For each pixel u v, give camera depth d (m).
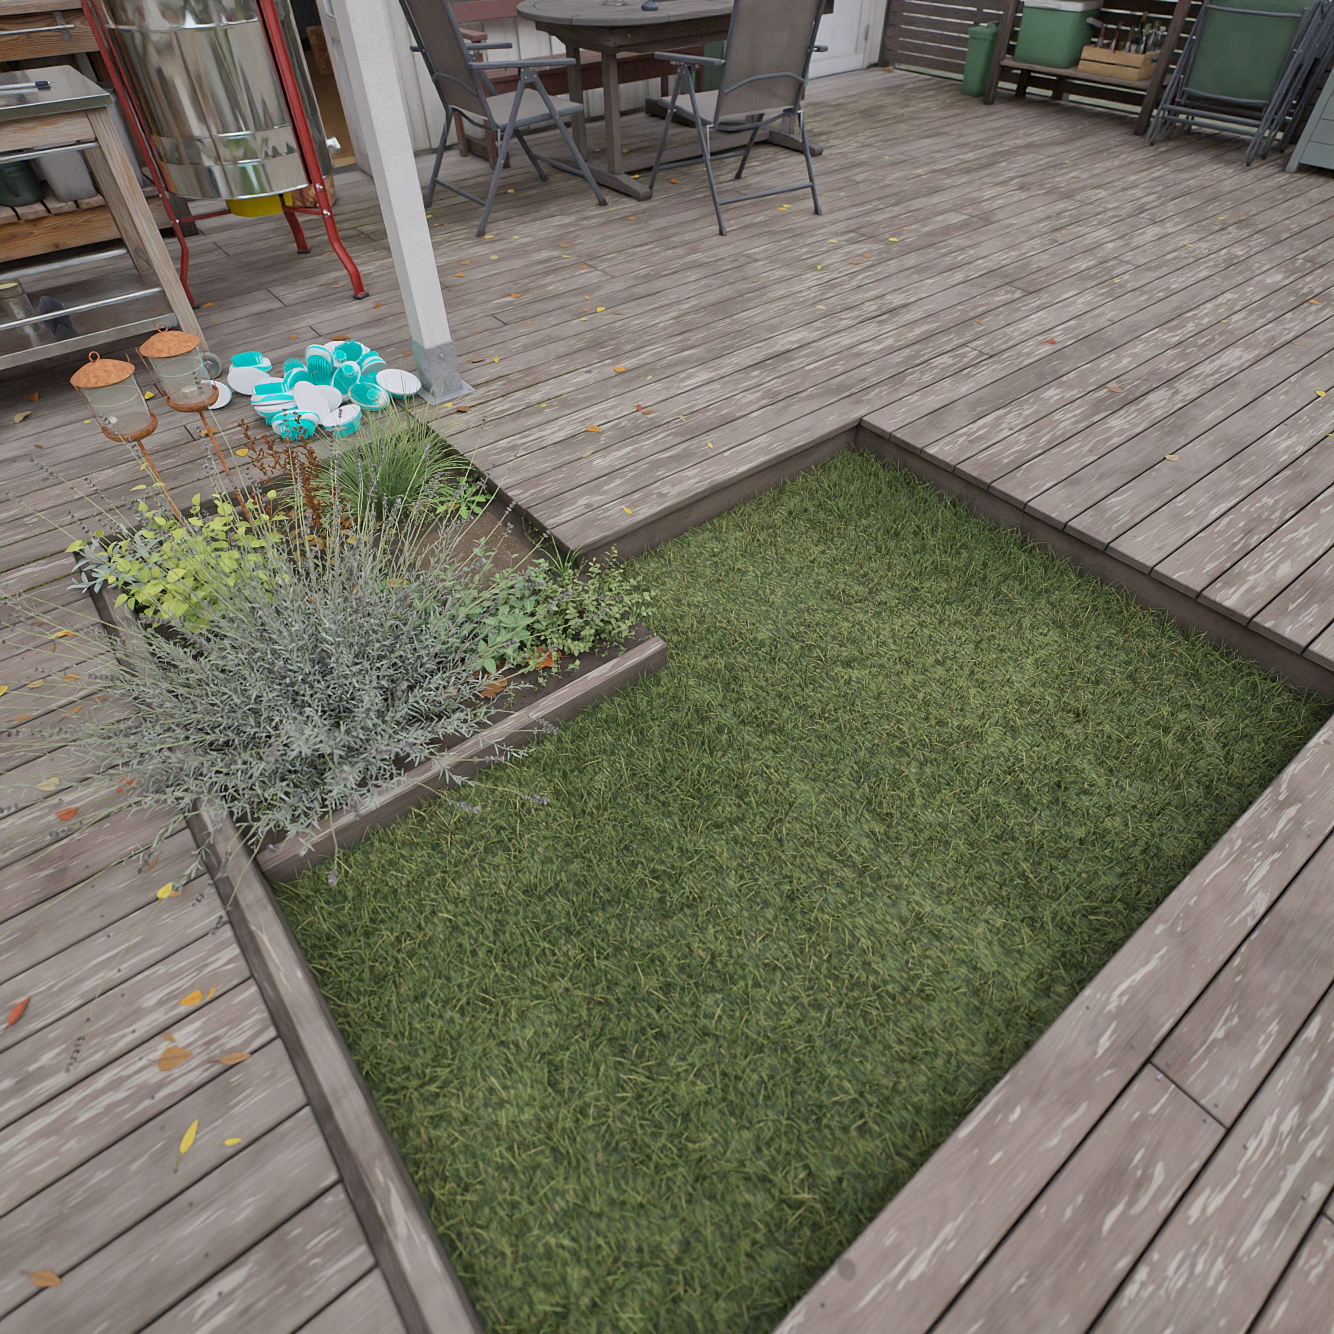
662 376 2.805
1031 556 2.301
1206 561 2.055
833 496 2.518
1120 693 1.918
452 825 1.664
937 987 1.441
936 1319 1.120
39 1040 1.262
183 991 1.313
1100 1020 1.263
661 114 5.408
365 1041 1.389
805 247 3.679
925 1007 1.417
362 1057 1.371
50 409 2.695
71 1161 1.145
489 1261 1.171
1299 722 1.817
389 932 1.514
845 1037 1.363
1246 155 4.386
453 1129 1.292
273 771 1.634
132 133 3.861
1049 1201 1.097
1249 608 1.929
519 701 1.856
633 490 2.315
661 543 2.358
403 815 1.714
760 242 3.730
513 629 1.947
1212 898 1.405
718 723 1.858
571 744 1.841
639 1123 1.294
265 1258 1.064
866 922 1.530
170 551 1.988
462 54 3.420
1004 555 2.305
